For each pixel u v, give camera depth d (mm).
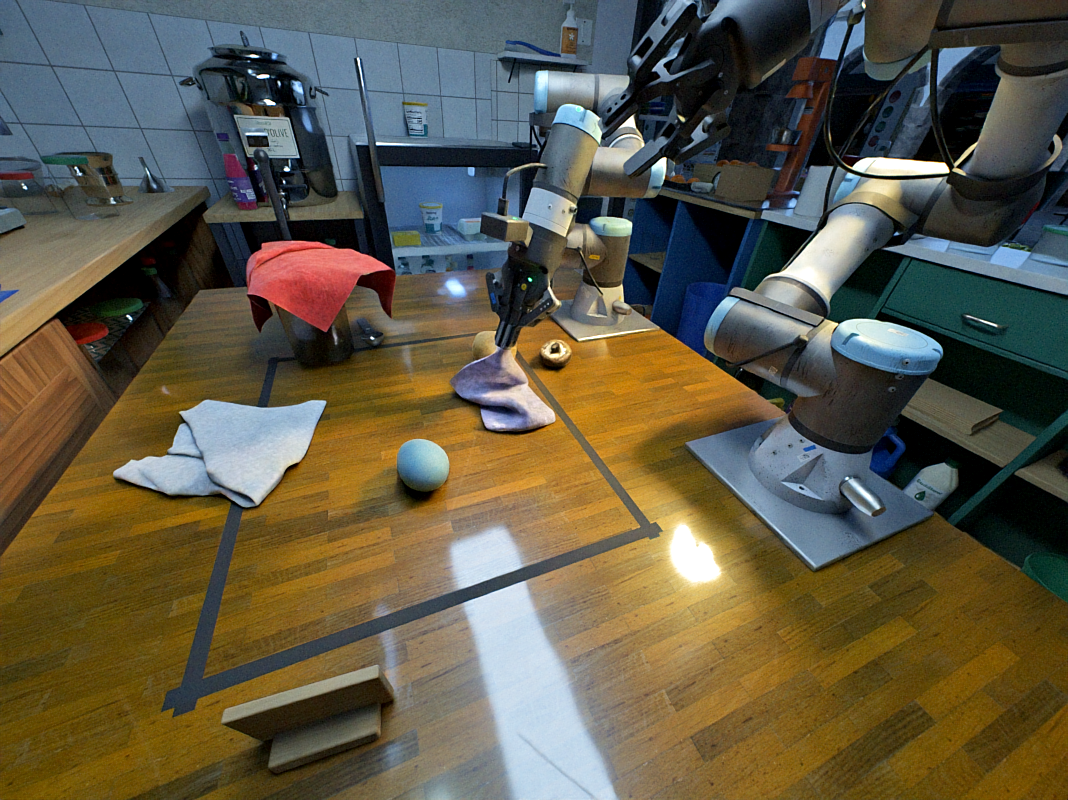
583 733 299
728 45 340
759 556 429
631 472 524
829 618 378
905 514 476
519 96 1723
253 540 418
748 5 315
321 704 265
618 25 1726
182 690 310
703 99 373
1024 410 1154
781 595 395
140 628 345
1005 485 1107
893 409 402
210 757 279
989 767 295
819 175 1352
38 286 655
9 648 329
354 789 269
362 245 1418
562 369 732
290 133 1239
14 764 273
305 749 272
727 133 408
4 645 330
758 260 1601
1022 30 299
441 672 327
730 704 318
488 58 1613
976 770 293
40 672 316
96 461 498
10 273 695
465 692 316
